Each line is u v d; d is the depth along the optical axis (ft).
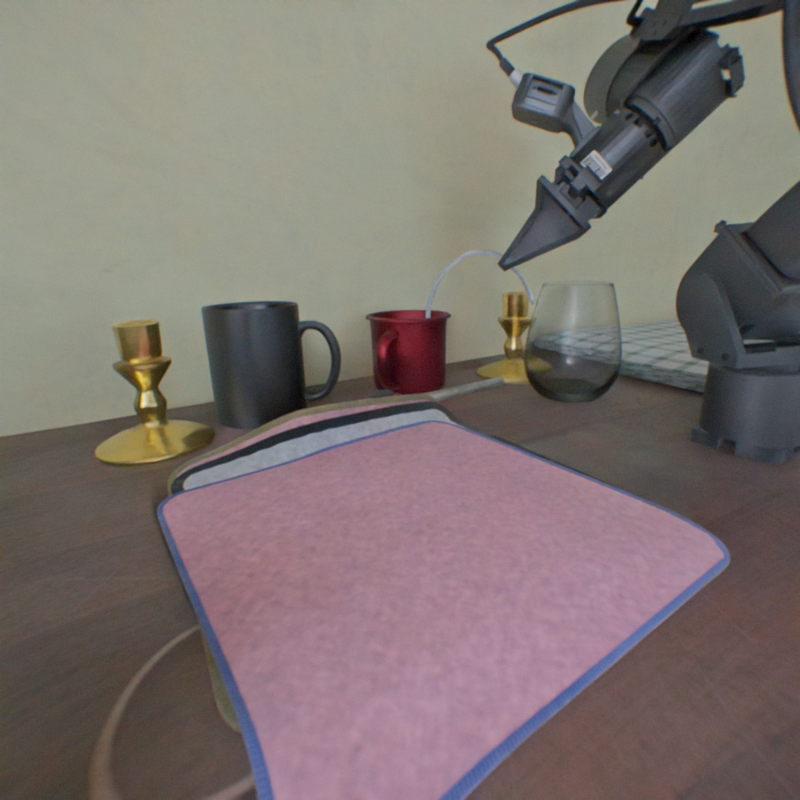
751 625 0.592
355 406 1.148
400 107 1.683
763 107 2.844
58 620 0.626
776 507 0.852
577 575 0.653
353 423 1.135
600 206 1.352
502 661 0.527
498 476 0.945
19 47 1.197
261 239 1.541
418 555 0.702
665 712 0.482
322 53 1.503
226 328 1.222
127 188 1.318
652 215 2.596
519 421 1.314
